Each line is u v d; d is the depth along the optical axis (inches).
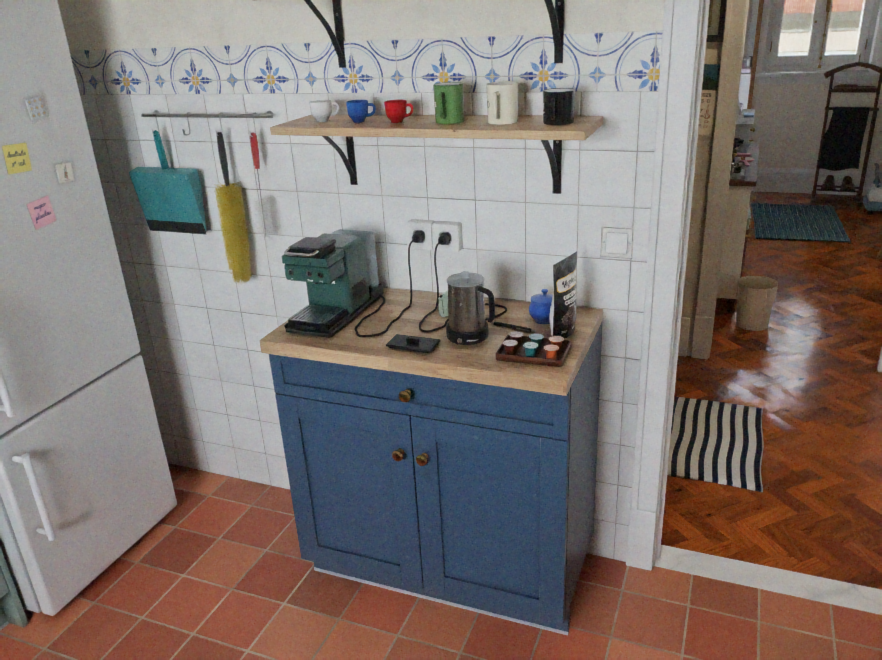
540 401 73.43
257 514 111.17
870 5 233.22
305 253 77.95
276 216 96.66
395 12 80.45
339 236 85.82
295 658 86.43
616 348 86.32
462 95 76.06
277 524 108.79
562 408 72.45
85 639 90.72
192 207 97.78
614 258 82.11
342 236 85.75
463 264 89.34
